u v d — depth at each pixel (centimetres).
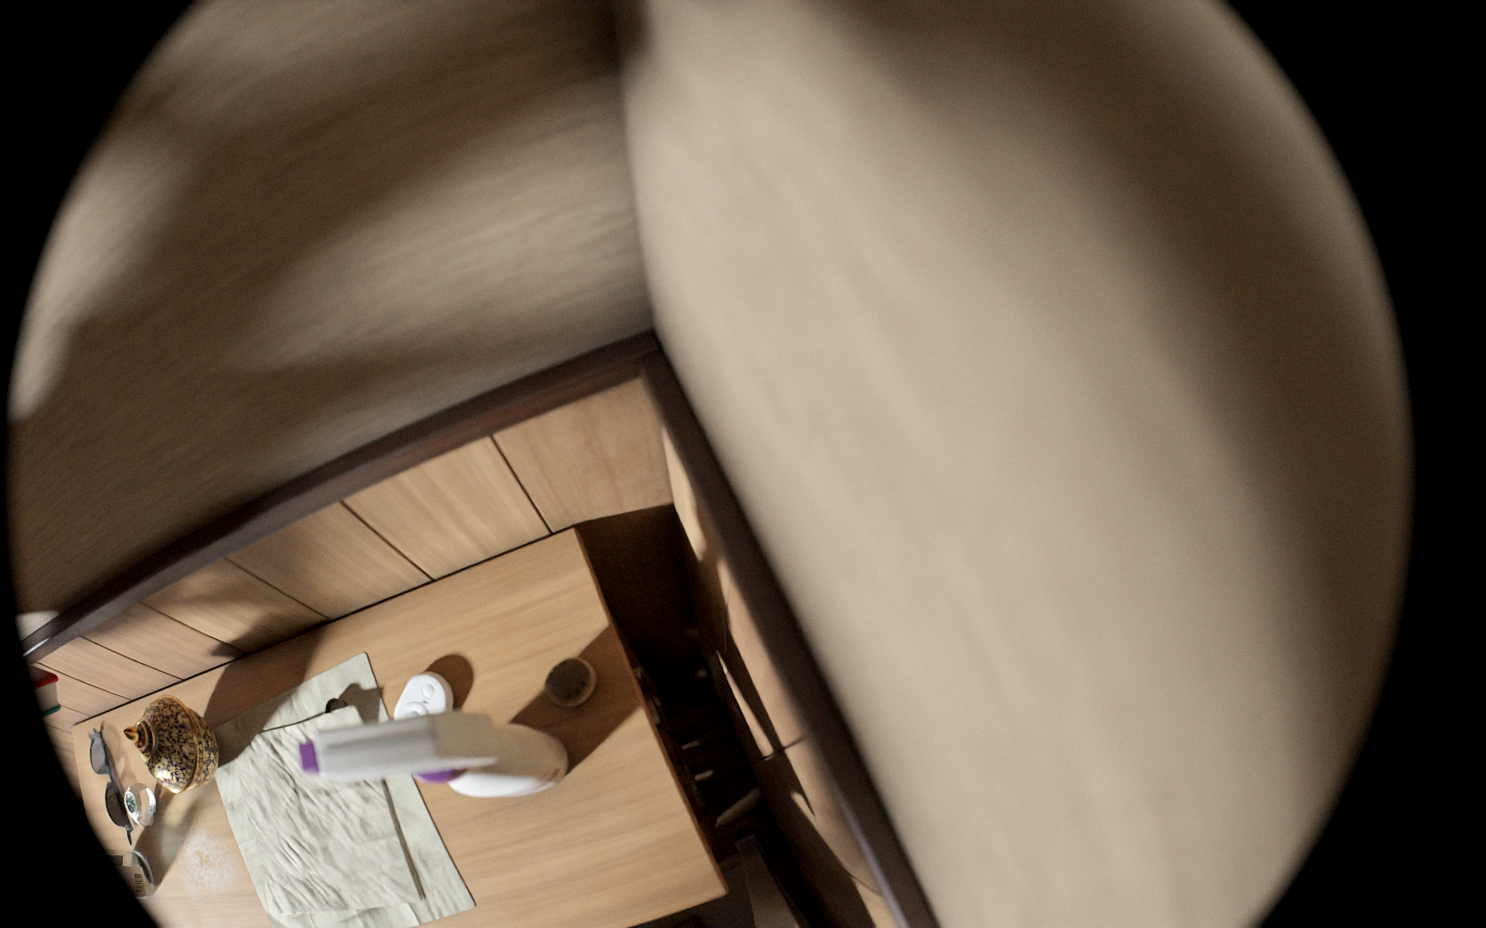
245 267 20.1
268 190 18.0
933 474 11.8
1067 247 6.3
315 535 36.8
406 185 21.4
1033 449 8.5
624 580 66.1
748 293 18.2
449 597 47.9
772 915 40.7
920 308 10.1
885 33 7.3
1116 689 7.9
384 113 18.2
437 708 42.9
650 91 18.7
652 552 62.6
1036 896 12.2
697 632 96.4
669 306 29.6
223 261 19.2
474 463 38.4
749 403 22.8
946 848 18.3
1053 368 7.4
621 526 54.7
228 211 17.6
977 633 12.2
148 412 22.3
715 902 82.5
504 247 26.6
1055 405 7.7
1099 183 5.3
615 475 46.9
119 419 21.3
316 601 43.7
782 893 51.7
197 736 36.9
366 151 19.1
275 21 12.4
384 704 44.0
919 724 17.4
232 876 35.7
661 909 37.6
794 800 54.7
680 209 21.3
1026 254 7.0
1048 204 6.2
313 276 22.6
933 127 7.5
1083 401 7.1
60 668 31.5
